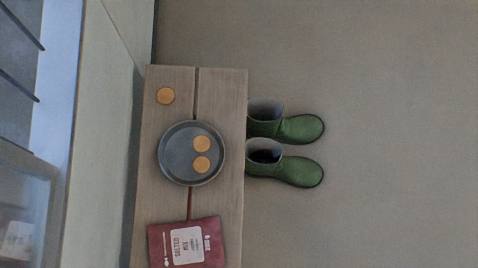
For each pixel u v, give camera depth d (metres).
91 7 1.422
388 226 2.271
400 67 2.387
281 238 2.263
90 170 1.468
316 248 2.256
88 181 1.455
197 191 1.857
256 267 2.243
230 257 1.819
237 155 1.878
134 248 1.826
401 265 2.244
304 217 2.277
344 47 2.404
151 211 1.846
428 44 2.404
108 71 1.614
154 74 1.929
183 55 2.399
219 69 1.931
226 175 1.866
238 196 1.854
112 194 1.730
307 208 2.283
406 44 2.405
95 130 1.499
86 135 1.417
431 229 2.269
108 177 1.668
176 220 1.841
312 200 2.289
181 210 1.846
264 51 2.402
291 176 2.241
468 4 2.434
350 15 2.429
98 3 1.486
